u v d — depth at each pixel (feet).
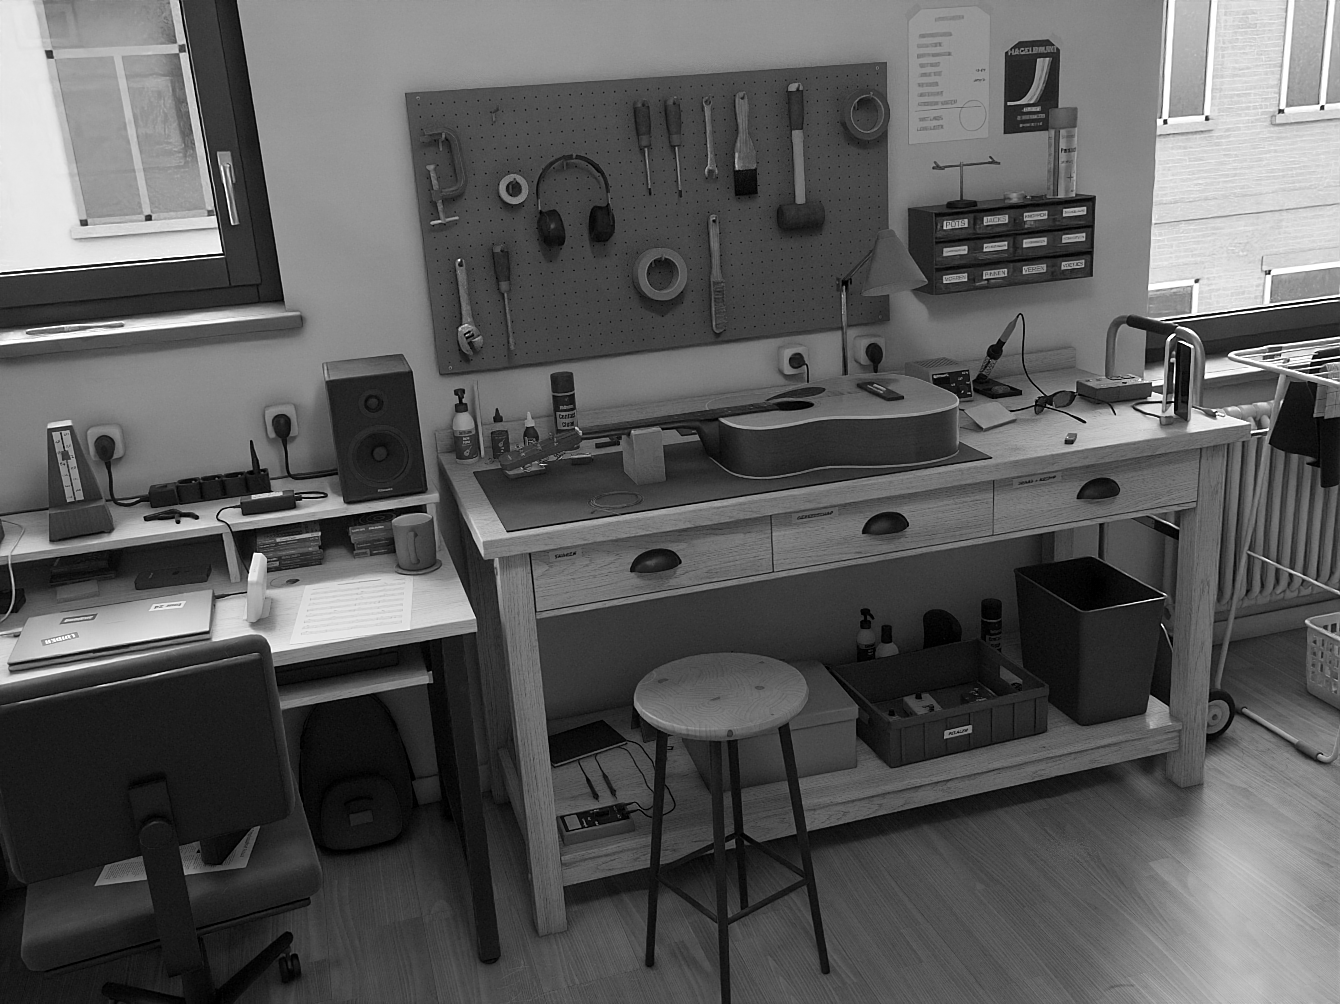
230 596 8.410
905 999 8.041
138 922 6.753
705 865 9.530
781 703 7.570
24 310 9.357
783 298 10.240
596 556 8.209
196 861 7.169
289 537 8.771
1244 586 11.916
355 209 9.224
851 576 11.201
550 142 9.402
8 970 8.904
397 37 8.995
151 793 6.269
